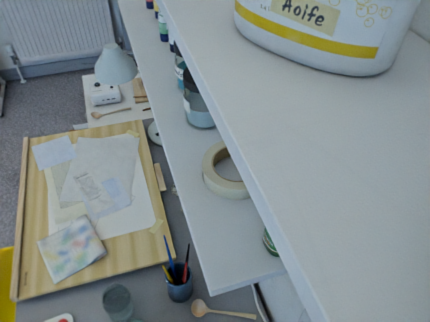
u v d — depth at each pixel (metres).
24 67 2.829
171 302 0.931
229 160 0.620
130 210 1.078
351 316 0.147
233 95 0.248
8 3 2.418
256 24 0.278
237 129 0.224
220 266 0.485
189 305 0.927
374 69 0.256
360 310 0.148
